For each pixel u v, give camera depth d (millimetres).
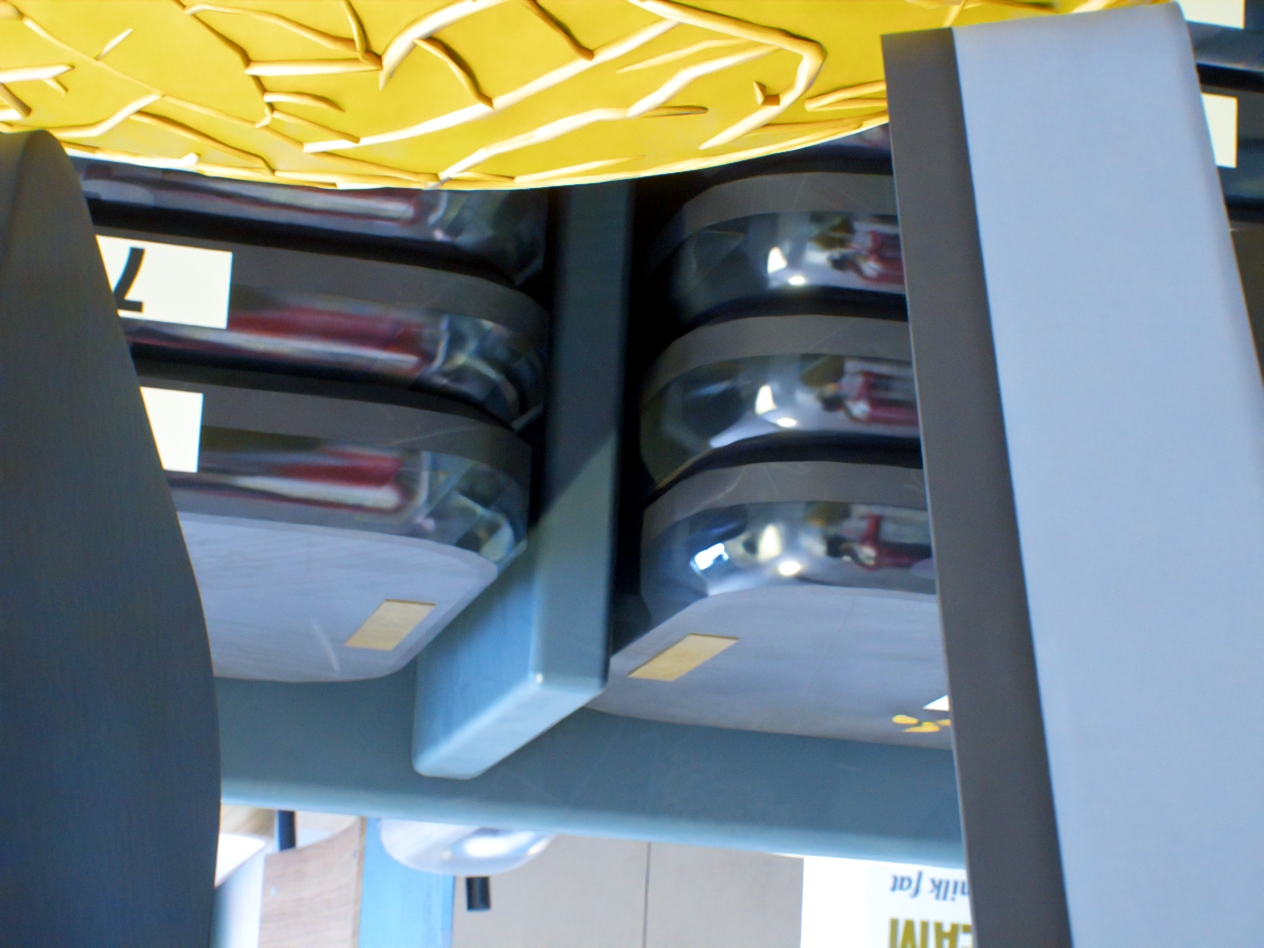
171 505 95
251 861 6392
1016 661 67
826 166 426
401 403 402
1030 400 72
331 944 3529
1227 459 70
